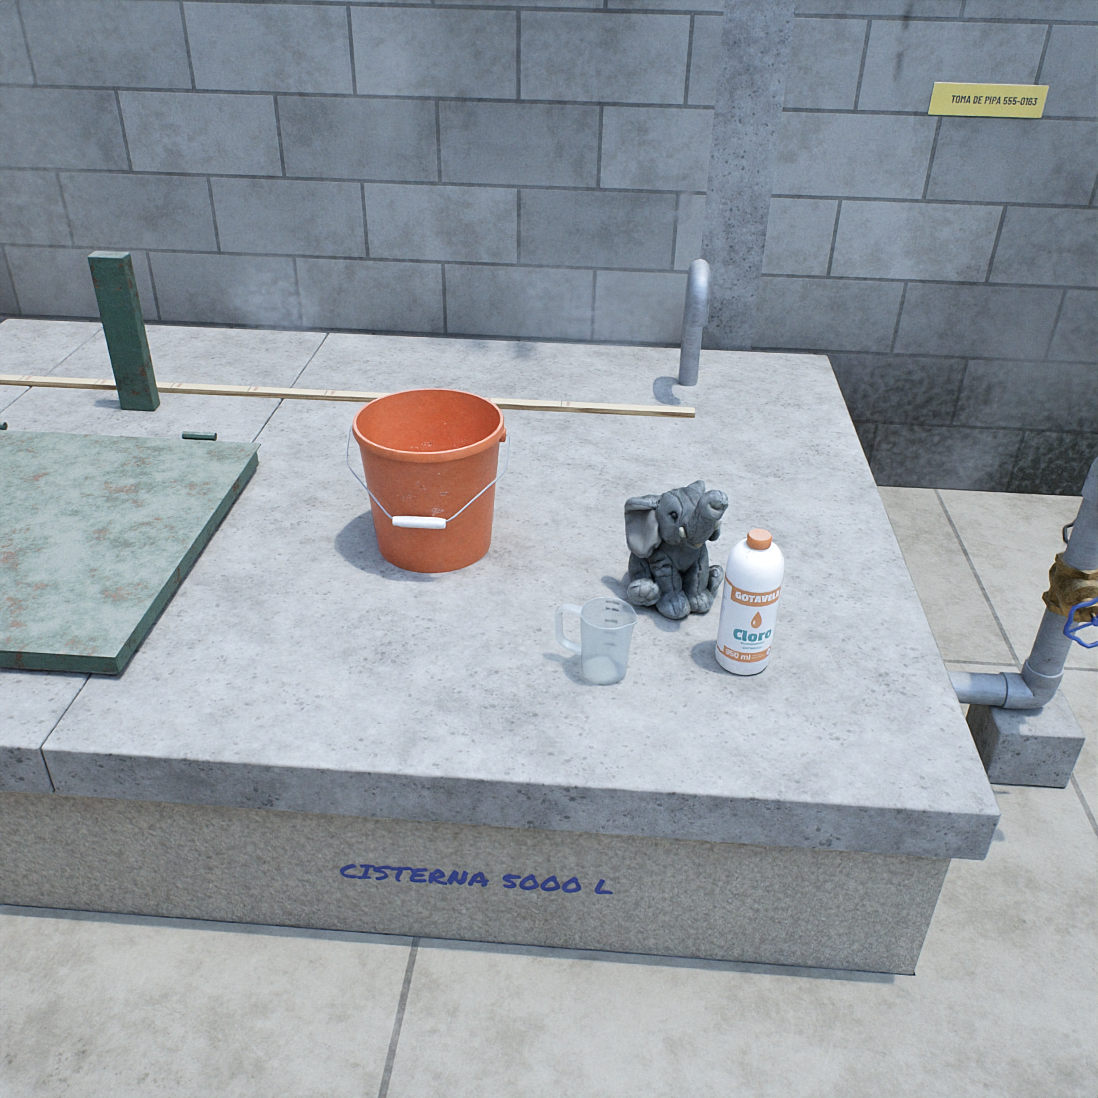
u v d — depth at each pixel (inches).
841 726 61.21
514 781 57.28
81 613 66.22
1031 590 101.15
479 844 62.03
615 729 60.69
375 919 66.57
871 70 95.38
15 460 83.16
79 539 73.52
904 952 64.28
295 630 68.12
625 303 109.00
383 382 101.59
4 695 62.33
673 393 100.50
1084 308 105.54
